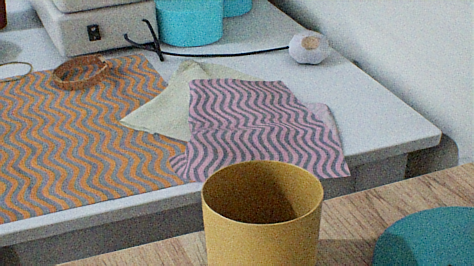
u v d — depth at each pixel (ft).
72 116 2.736
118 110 2.767
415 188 2.275
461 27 2.426
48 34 3.391
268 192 1.957
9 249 2.387
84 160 2.482
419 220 2.059
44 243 2.427
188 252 2.041
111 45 3.161
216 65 2.891
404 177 3.096
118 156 2.505
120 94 2.876
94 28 3.054
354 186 2.820
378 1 2.858
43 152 2.529
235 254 1.756
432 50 2.627
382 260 1.924
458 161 2.686
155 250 2.050
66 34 3.046
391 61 2.912
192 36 3.199
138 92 2.887
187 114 2.681
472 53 2.416
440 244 1.949
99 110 2.773
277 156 2.451
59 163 2.471
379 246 1.974
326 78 2.966
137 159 2.488
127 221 2.500
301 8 3.511
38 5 3.357
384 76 2.999
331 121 2.631
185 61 2.894
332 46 3.341
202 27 3.181
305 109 2.736
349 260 1.999
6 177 2.407
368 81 2.939
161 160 2.481
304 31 3.021
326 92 2.867
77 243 2.482
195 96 2.698
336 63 3.078
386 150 2.550
